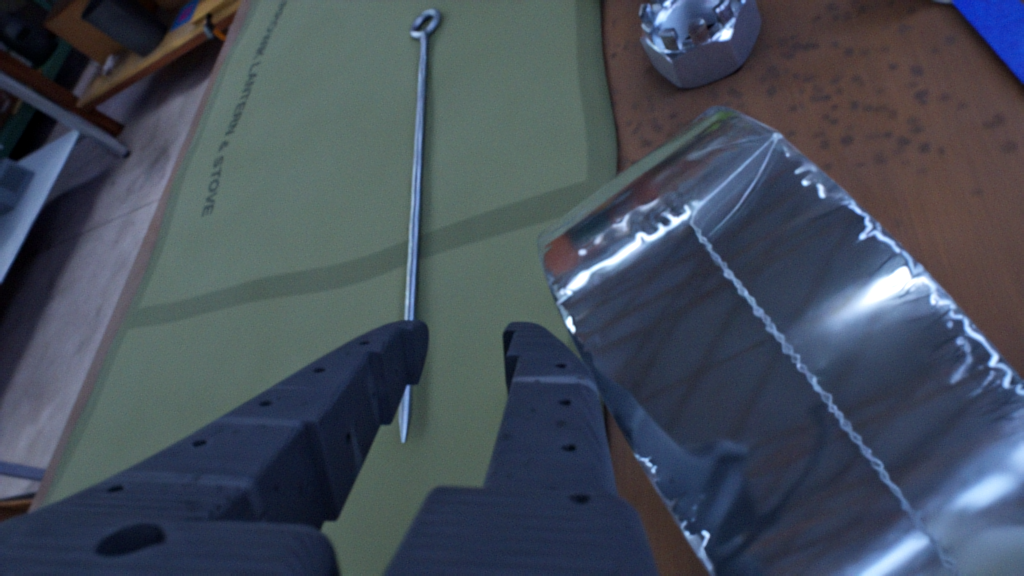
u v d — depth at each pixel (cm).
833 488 8.5
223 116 57.7
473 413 27.8
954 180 21.8
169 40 295.3
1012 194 20.6
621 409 9.7
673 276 10.2
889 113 24.1
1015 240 20.0
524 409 8.1
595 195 13.9
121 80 311.3
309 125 47.8
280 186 46.4
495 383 27.9
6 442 246.6
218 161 53.6
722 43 27.4
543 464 7.0
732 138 11.4
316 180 44.1
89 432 44.2
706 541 8.9
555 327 27.4
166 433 39.5
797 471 8.6
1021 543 8.1
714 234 10.2
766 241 9.6
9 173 303.7
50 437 230.0
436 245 34.1
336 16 55.0
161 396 41.7
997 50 22.7
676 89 30.4
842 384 8.6
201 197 52.5
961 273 20.3
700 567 20.4
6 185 301.6
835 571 8.5
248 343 39.3
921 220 21.7
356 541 27.6
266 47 60.0
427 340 11.7
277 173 47.5
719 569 8.9
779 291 9.2
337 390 8.7
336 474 8.6
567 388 8.5
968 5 24.1
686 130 13.2
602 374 10.1
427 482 27.2
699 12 30.4
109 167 331.5
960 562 8.2
